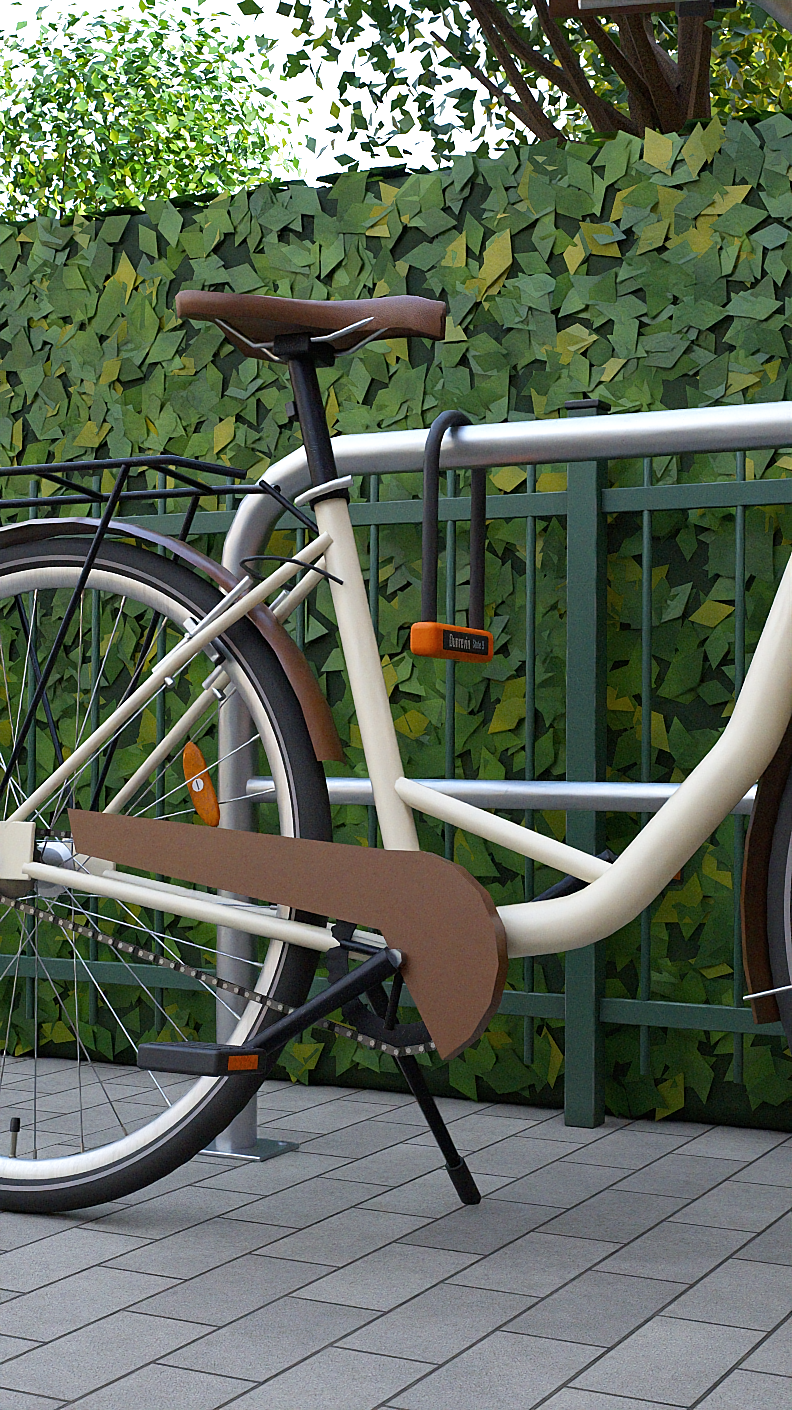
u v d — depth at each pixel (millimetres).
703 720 2389
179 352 2753
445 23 4956
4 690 2885
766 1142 2297
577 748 2382
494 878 2518
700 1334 1558
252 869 1809
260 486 1928
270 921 1800
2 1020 2886
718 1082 2376
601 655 2389
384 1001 1861
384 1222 1911
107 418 2800
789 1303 1645
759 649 1655
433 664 2554
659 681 2416
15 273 2879
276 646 1869
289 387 2663
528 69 6014
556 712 2472
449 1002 1699
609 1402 1398
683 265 2400
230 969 2221
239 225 2703
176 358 2750
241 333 1931
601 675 2389
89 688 2817
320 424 1899
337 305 1887
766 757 1648
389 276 2590
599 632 2383
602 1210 1964
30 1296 1654
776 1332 1564
